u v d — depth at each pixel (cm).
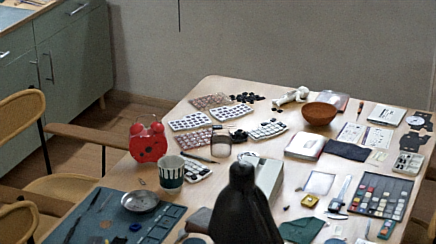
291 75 392.1
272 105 278.4
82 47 391.7
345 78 380.9
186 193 229.6
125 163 244.8
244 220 156.5
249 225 156.9
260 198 158.3
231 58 401.8
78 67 391.6
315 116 268.2
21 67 347.2
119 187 232.8
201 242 198.5
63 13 370.4
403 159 243.9
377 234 209.7
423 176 236.2
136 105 436.8
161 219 217.8
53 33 365.6
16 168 379.6
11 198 246.8
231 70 405.0
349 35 370.1
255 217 147.6
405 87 370.4
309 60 384.4
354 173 238.1
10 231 216.4
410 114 271.1
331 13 368.8
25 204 218.4
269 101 281.2
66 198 280.5
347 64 377.1
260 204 150.8
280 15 379.8
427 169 243.6
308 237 209.6
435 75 381.3
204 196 228.1
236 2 386.3
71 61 384.5
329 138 257.1
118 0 413.8
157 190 231.2
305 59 385.0
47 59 364.9
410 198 225.9
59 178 292.7
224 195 158.6
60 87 379.5
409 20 355.1
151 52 420.2
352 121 267.2
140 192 225.9
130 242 208.8
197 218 216.6
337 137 257.5
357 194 227.0
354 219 217.1
